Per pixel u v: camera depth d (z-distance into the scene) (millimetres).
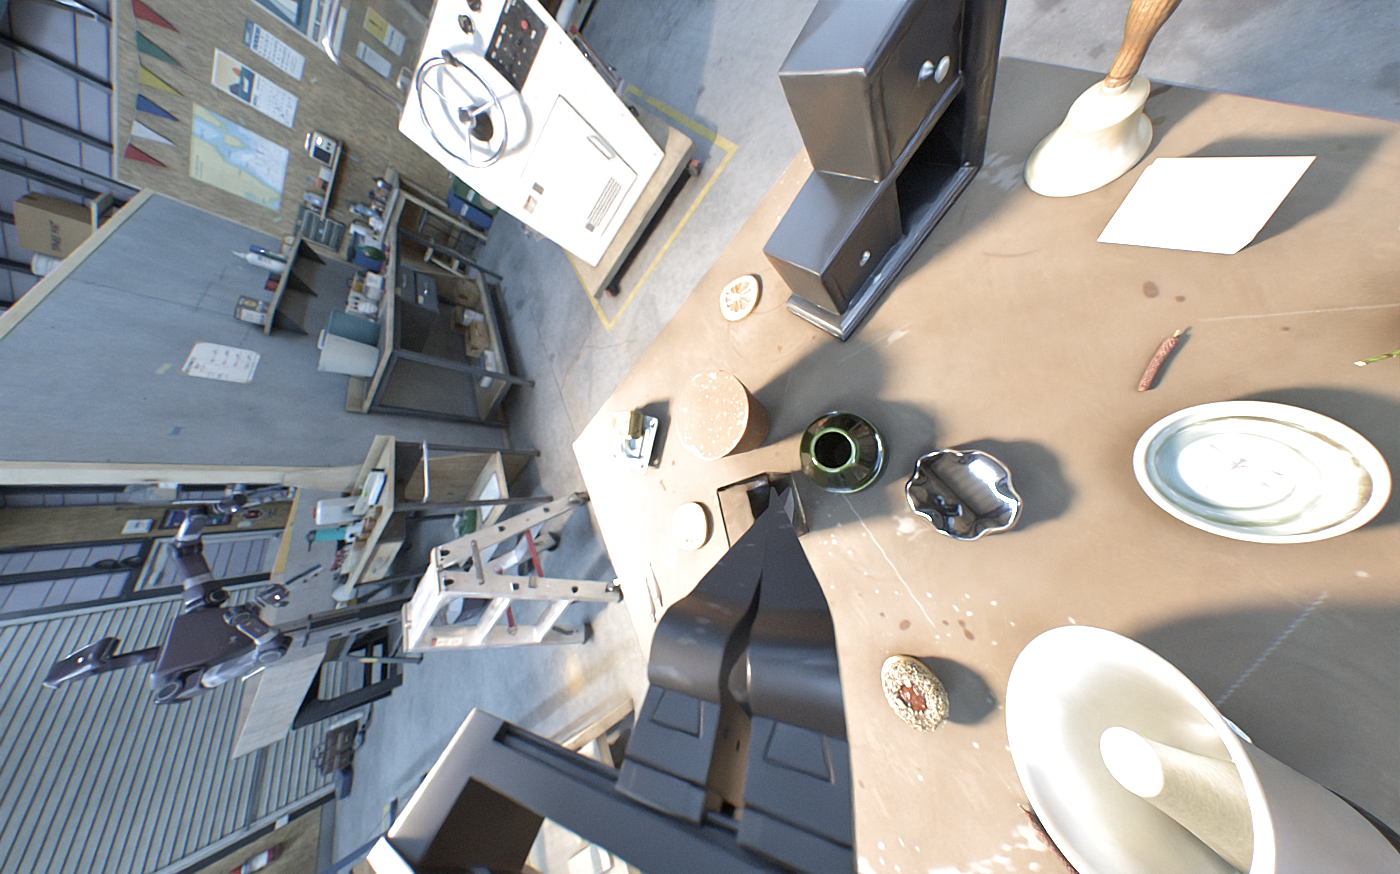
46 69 2433
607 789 65
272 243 2531
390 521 1806
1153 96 277
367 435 2059
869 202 291
